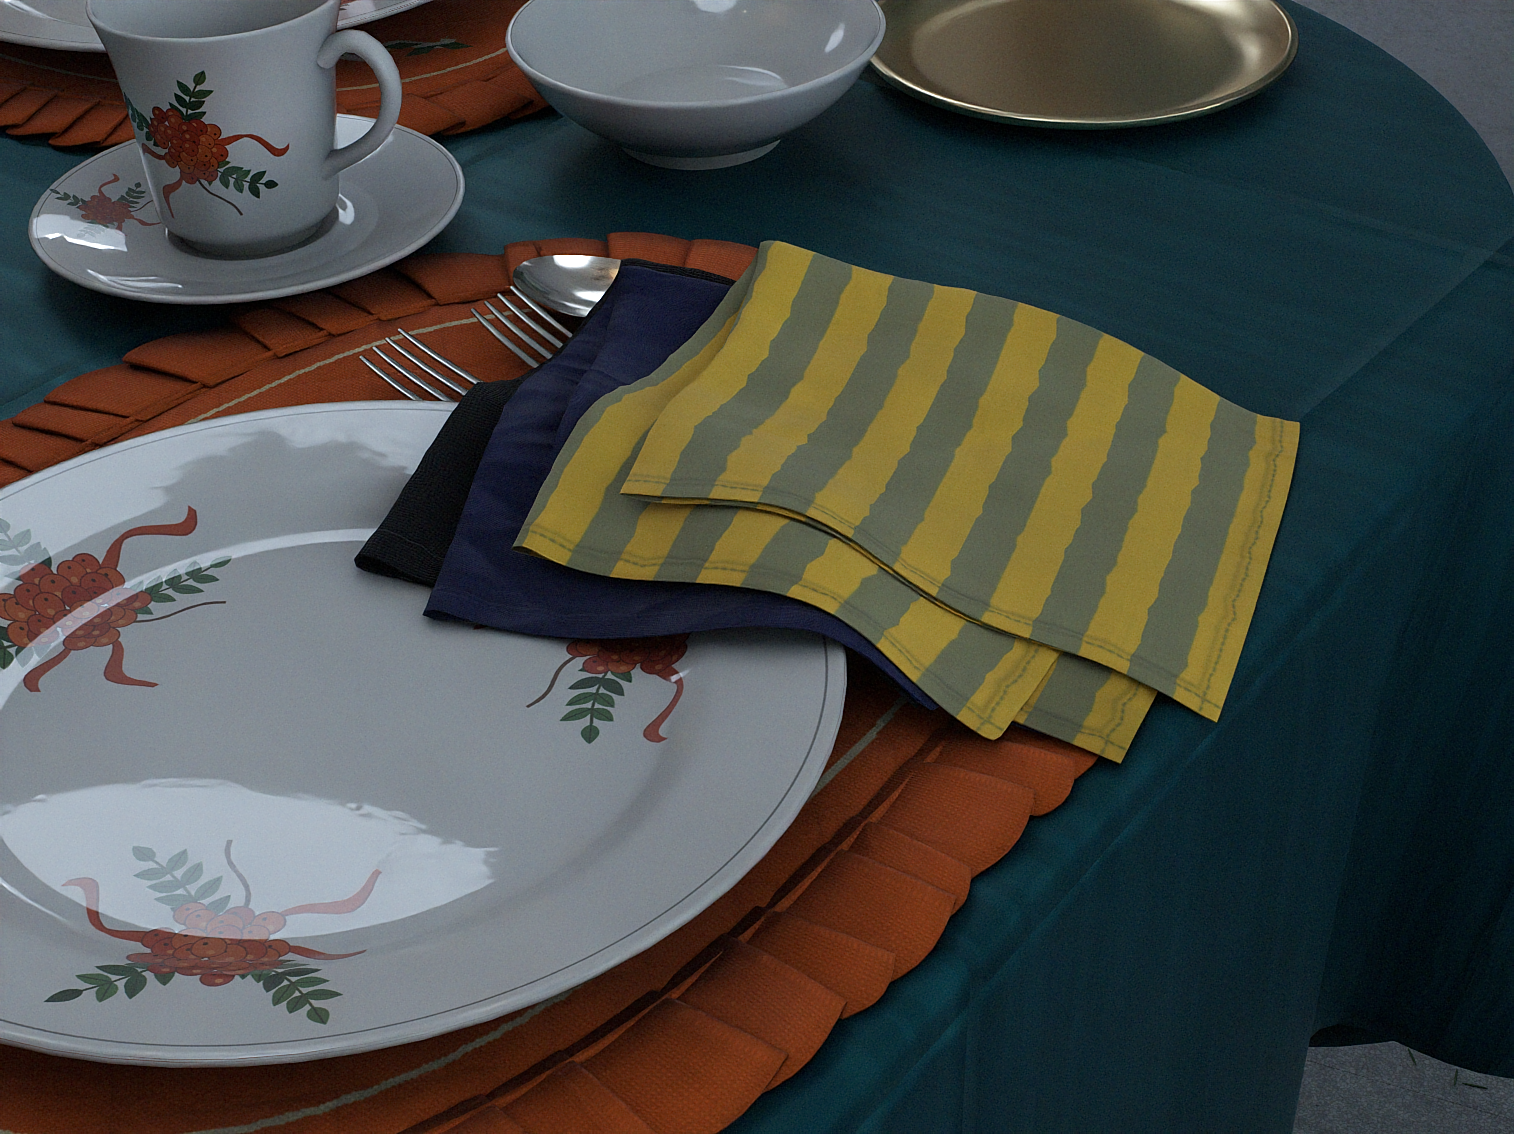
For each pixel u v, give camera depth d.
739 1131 0.557
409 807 0.630
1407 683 0.880
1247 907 0.758
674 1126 0.555
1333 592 0.736
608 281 0.860
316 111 0.866
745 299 0.796
